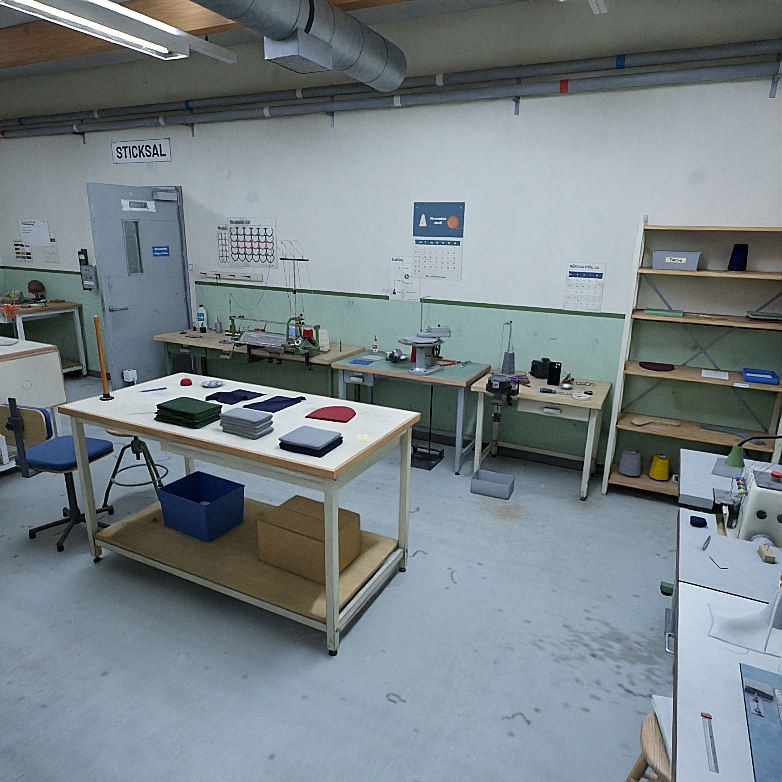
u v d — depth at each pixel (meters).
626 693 2.230
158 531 3.009
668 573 3.026
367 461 2.485
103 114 5.433
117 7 3.122
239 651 2.407
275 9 2.526
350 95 4.387
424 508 3.675
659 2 3.381
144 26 3.210
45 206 6.289
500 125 3.953
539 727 2.069
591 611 2.709
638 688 2.256
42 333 6.890
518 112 3.875
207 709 2.116
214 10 2.391
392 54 3.465
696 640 1.430
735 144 3.388
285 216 4.925
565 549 3.234
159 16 3.741
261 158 4.887
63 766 1.882
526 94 3.752
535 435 4.404
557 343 4.152
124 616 2.606
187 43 3.488
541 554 3.179
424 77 4.001
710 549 1.846
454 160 4.155
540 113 3.820
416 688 2.233
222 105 4.833
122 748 1.951
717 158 3.445
